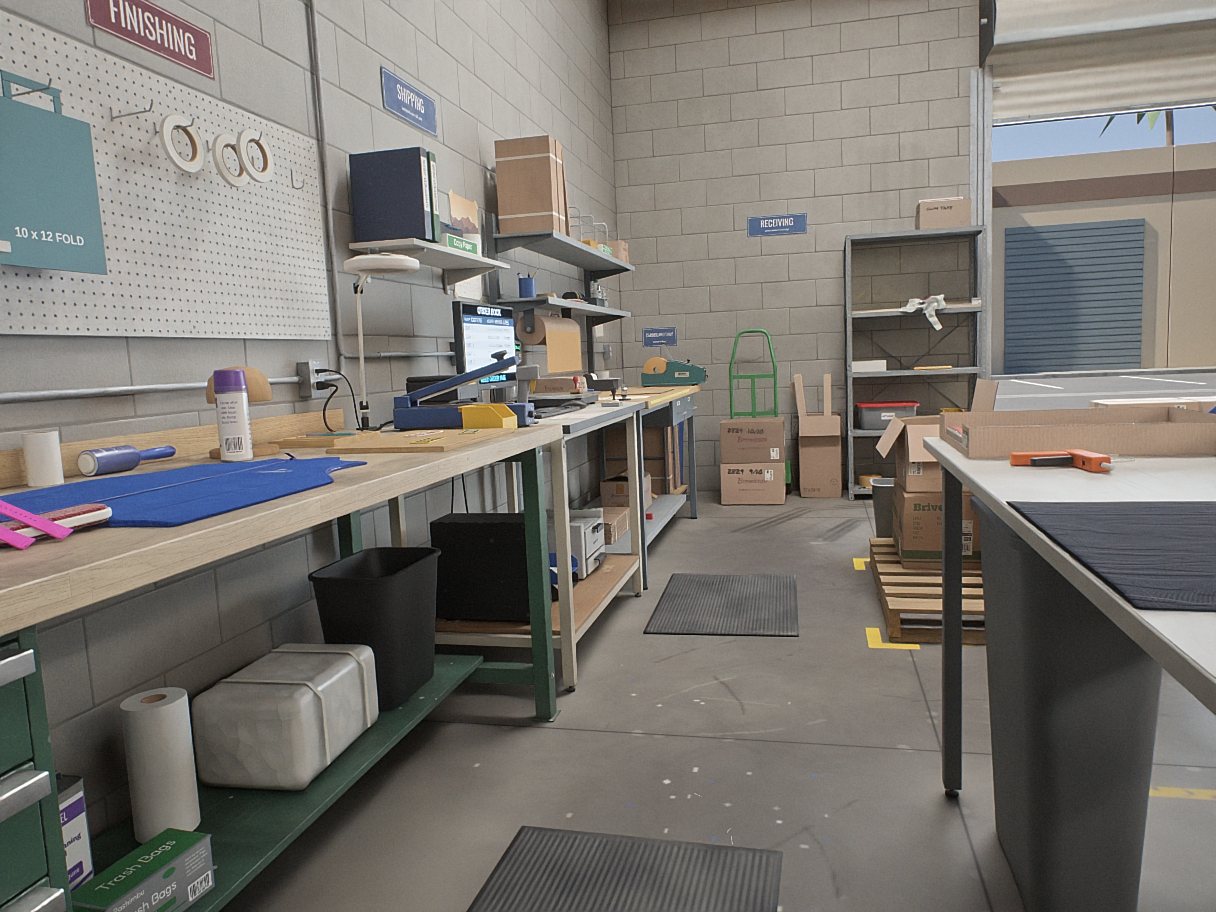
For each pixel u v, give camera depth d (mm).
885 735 2414
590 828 2004
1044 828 1542
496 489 4121
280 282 2435
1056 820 1527
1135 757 1477
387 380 3091
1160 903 1651
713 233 6569
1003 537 1547
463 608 2980
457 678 2510
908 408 6033
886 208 6265
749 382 6647
